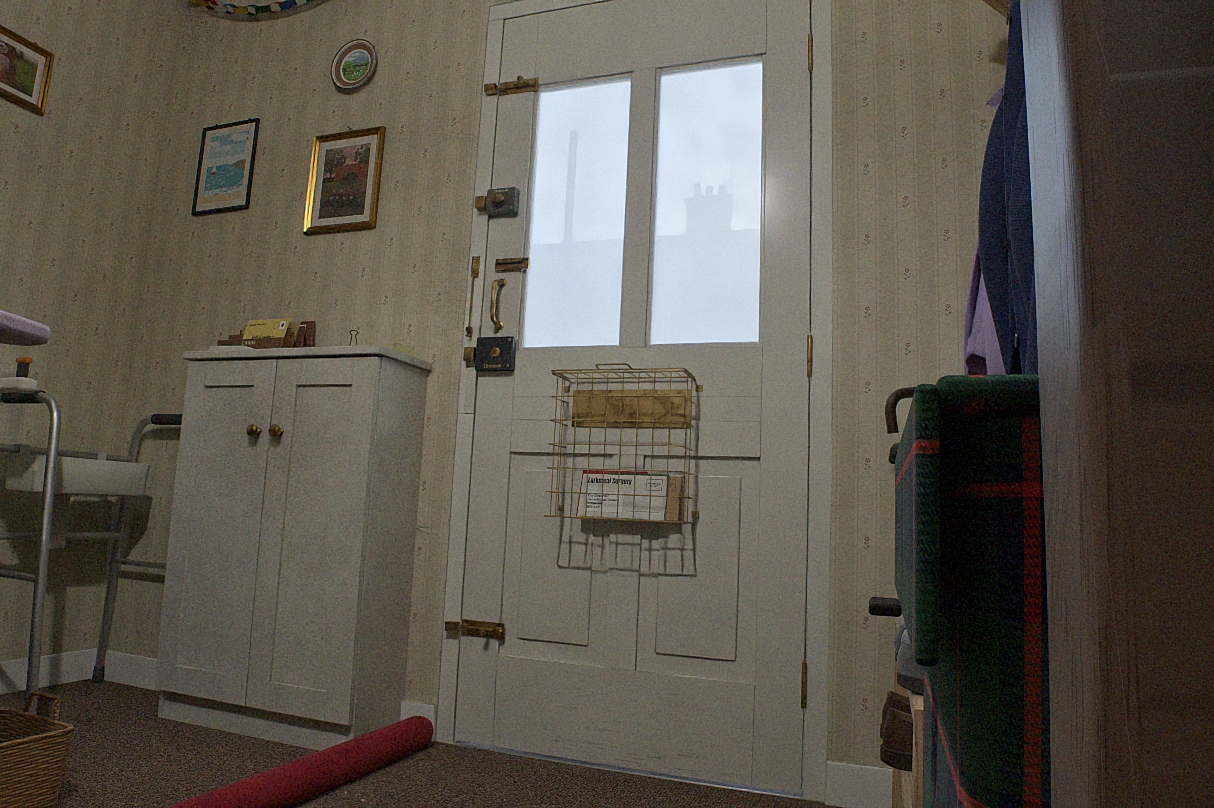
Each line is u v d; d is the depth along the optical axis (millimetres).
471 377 2121
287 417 2014
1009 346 1013
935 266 1769
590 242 2087
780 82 1957
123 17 2506
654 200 2032
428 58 2328
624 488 1916
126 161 2535
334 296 2313
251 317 2409
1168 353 84
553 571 1975
